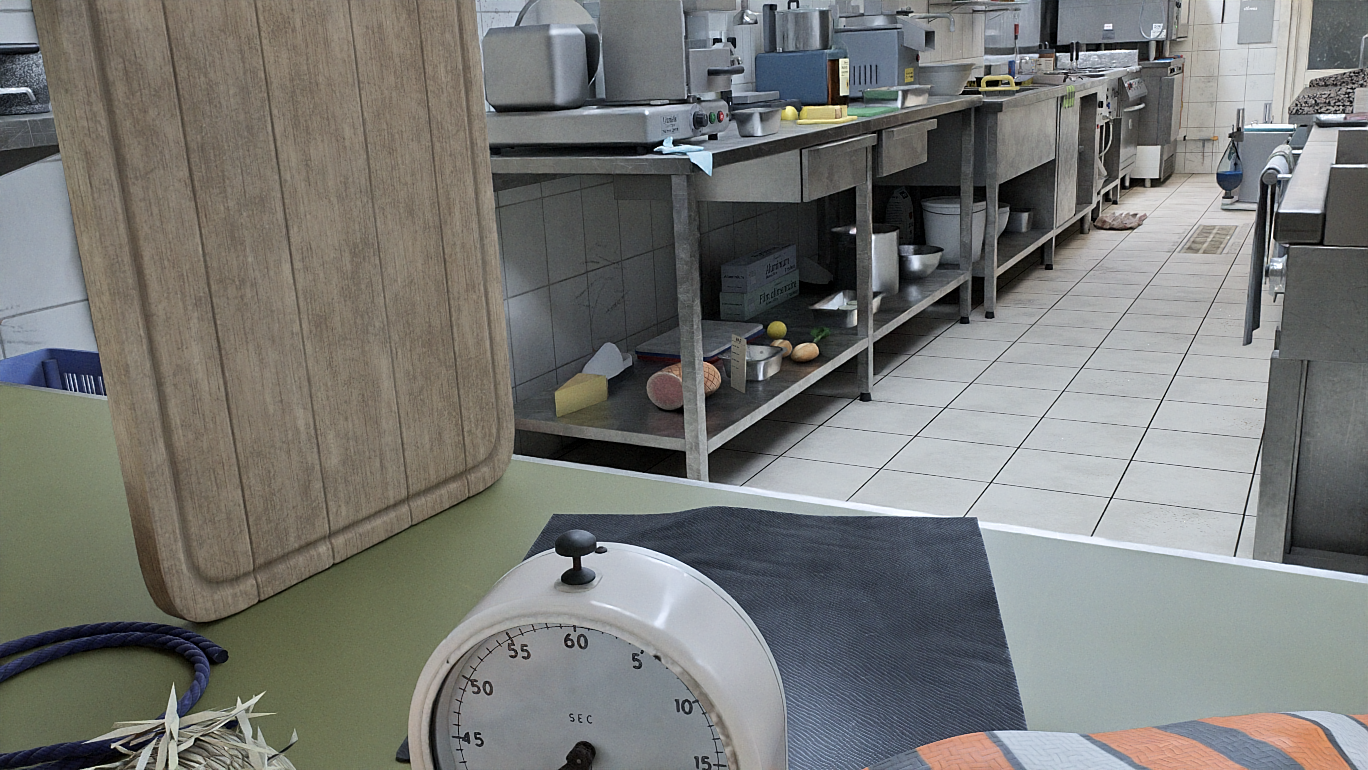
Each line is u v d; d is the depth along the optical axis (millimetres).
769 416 3747
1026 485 3064
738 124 3063
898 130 3698
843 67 3984
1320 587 477
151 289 453
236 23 472
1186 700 403
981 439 3430
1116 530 2761
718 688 278
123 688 448
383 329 557
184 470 474
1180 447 3280
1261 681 412
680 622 286
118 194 438
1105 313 4864
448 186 584
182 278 464
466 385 611
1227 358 4121
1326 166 1976
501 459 641
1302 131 4270
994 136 4675
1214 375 3931
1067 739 358
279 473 514
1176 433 3394
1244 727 355
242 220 484
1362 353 1565
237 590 502
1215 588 481
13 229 2022
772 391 3230
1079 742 357
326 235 522
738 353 3235
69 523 618
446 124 579
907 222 5372
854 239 4267
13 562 572
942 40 6433
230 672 455
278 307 504
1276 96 8831
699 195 3369
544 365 3431
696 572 310
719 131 3008
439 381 593
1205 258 5888
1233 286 5234
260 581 511
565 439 3562
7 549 588
